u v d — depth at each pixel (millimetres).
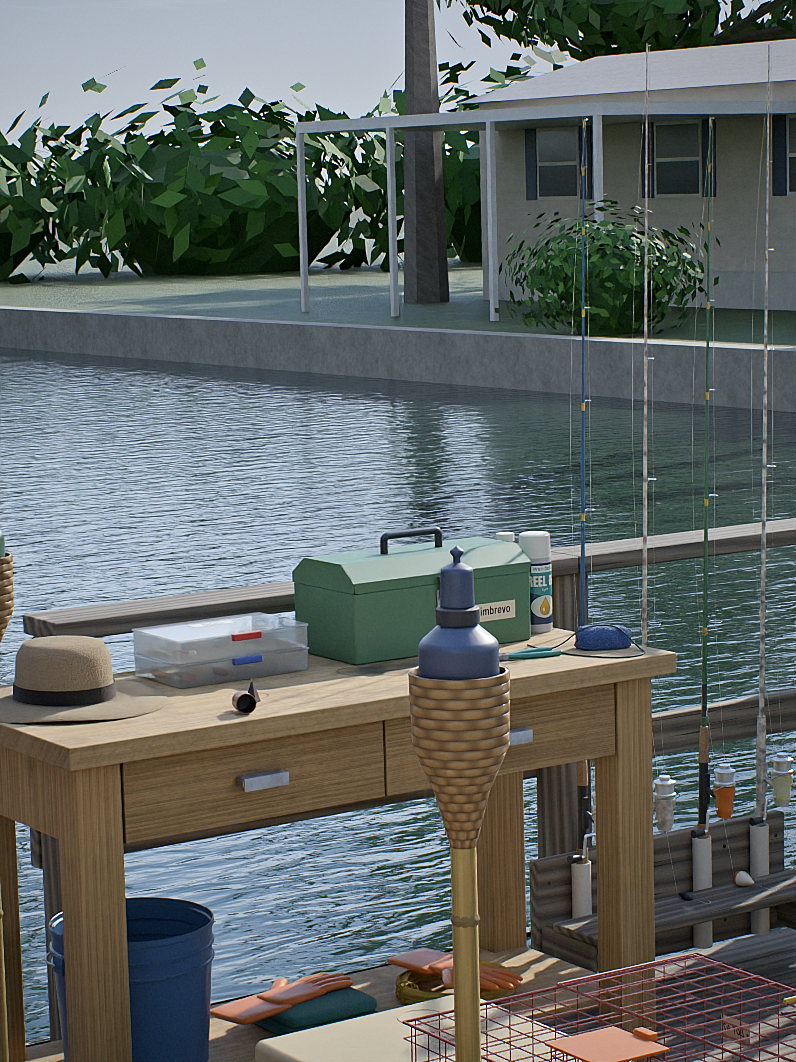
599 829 5064
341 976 5056
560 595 5571
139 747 4353
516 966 5305
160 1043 4647
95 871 4374
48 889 5014
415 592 5008
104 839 4378
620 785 5002
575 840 5658
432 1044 4162
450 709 2712
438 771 2737
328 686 4750
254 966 7815
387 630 4979
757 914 5888
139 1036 4634
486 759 2729
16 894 4766
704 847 5769
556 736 4905
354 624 4939
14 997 4783
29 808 4533
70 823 4369
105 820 4376
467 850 2771
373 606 4956
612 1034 3322
